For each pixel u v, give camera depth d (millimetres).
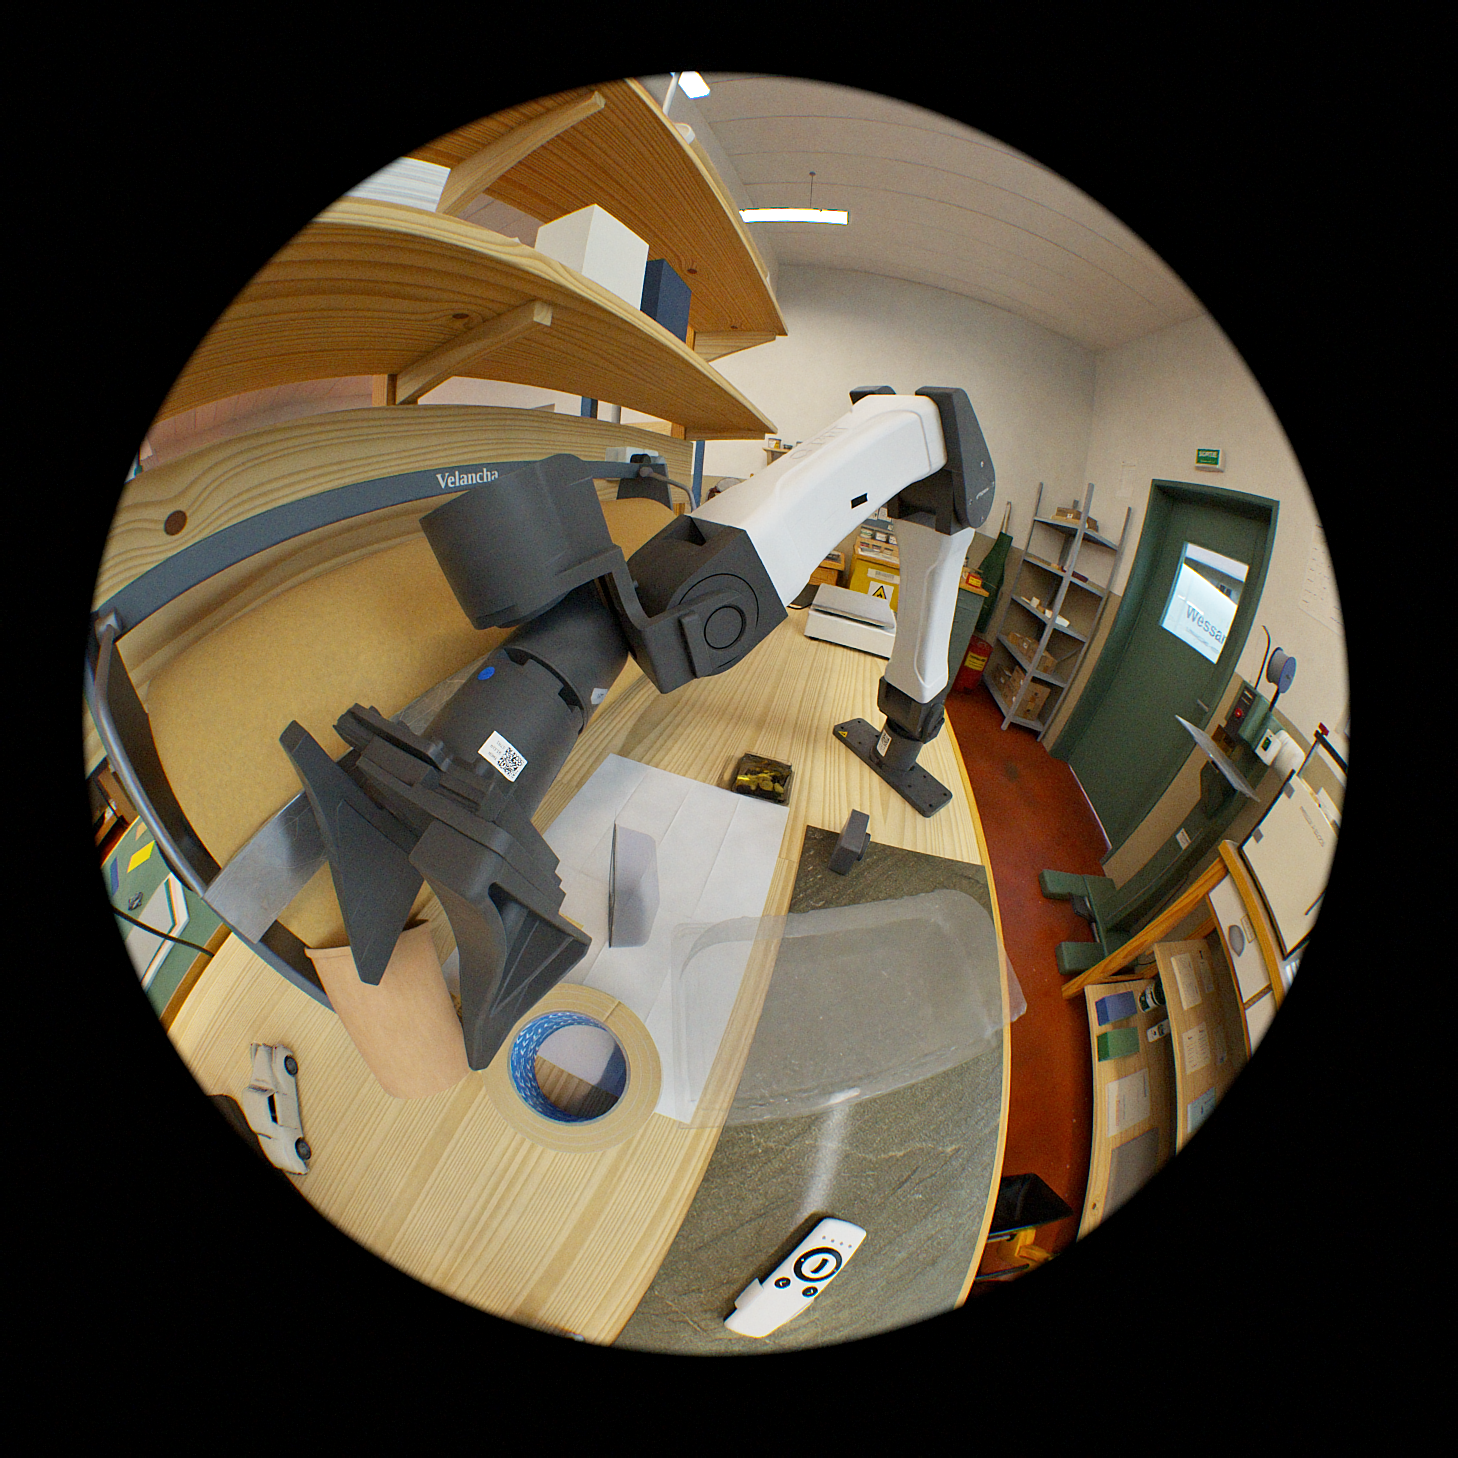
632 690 603
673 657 162
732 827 395
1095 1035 501
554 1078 170
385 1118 89
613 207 174
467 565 109
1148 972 582
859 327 1731
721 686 637
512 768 117
